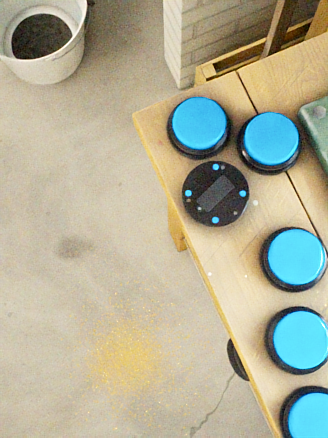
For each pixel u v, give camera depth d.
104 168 1.928
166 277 1.869
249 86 1.018
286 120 0.969
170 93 1.966
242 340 0.949
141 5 2.017
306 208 0.983
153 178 1.920
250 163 0.982
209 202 0.949
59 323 1.850
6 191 1.920
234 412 1.801
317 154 0.985
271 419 0.931
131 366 1.827
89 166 1.929
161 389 1.815
